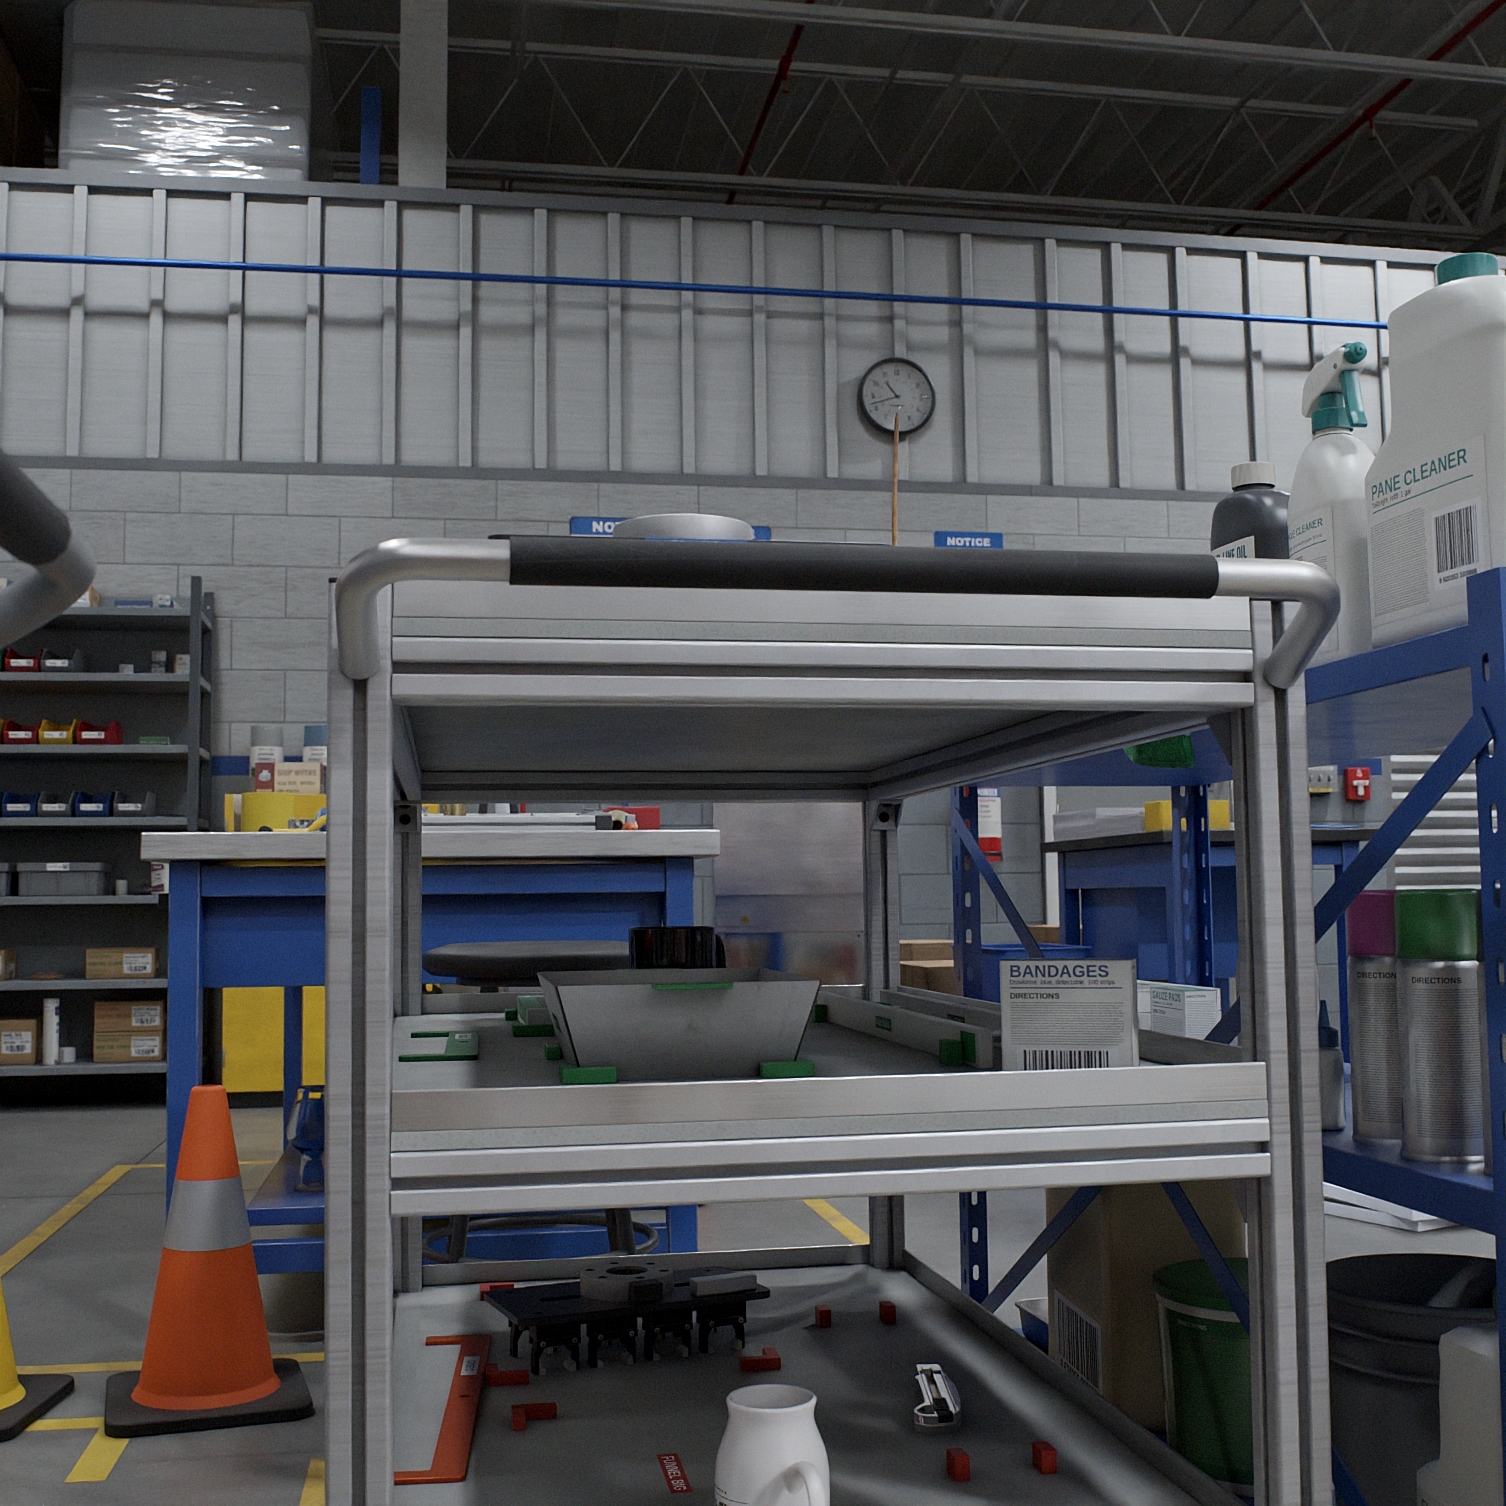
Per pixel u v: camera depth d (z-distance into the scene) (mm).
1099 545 7178
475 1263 2136
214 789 6456
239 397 6603
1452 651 1159
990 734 1734
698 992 1318
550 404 6843
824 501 6981
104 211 6594
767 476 6947
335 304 6724
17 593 797
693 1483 1385
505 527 6739
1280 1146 1138
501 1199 1045
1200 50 8549
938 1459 1436
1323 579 1077
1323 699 1334
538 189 11952
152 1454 2199
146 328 6585
